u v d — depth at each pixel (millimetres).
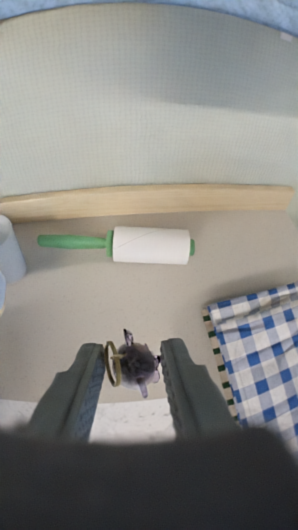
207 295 341
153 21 206
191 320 320
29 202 392
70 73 255
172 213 432
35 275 365
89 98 286
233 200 416
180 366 89
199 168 385
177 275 361
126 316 327
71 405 69
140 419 248
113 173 386
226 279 354
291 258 372
